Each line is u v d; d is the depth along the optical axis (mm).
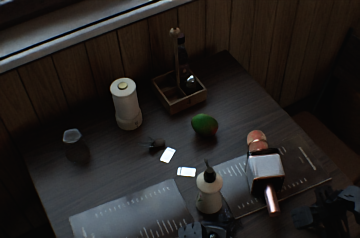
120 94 1254
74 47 1315
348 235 1012
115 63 1447
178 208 1187
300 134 1345
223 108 1421
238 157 1288
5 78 1259
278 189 1195
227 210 1187
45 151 1330
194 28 1524
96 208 1192
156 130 1371
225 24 1592
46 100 1399
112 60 1432
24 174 1585
